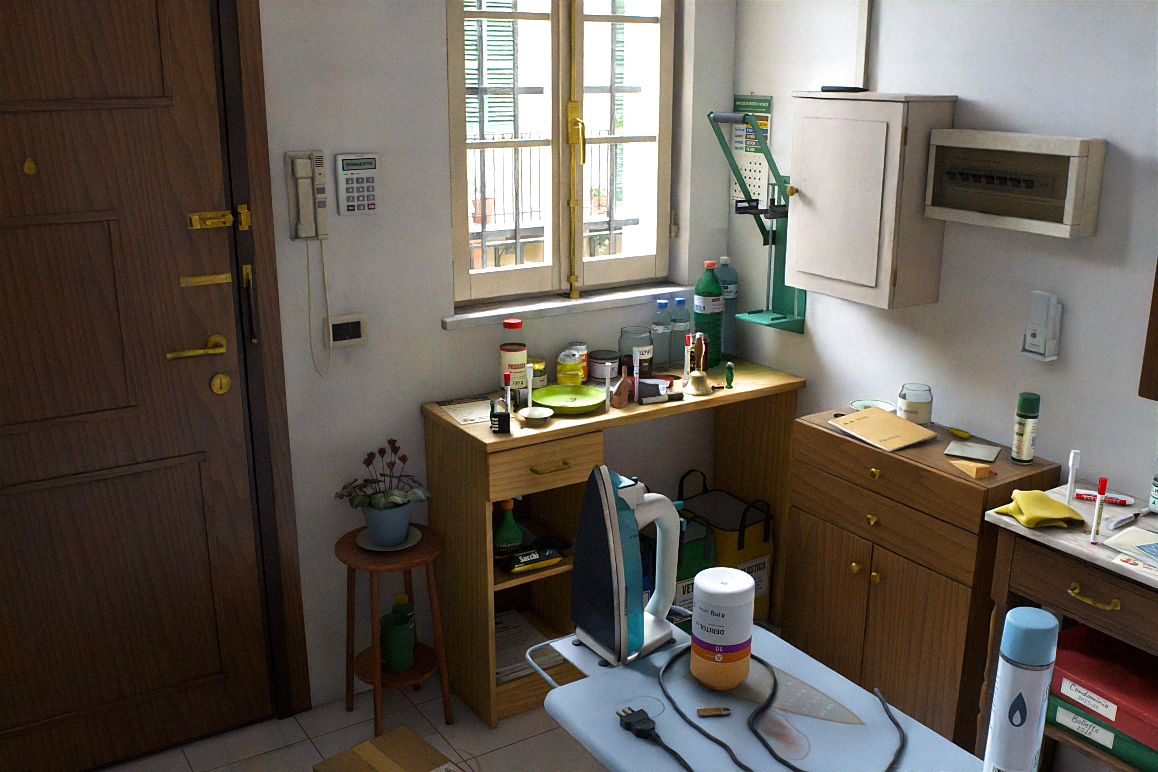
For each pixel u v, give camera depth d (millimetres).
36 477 2456
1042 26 2398
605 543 1496
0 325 2340
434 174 2830
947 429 2766
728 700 1434
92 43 2306
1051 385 2525
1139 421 2350
